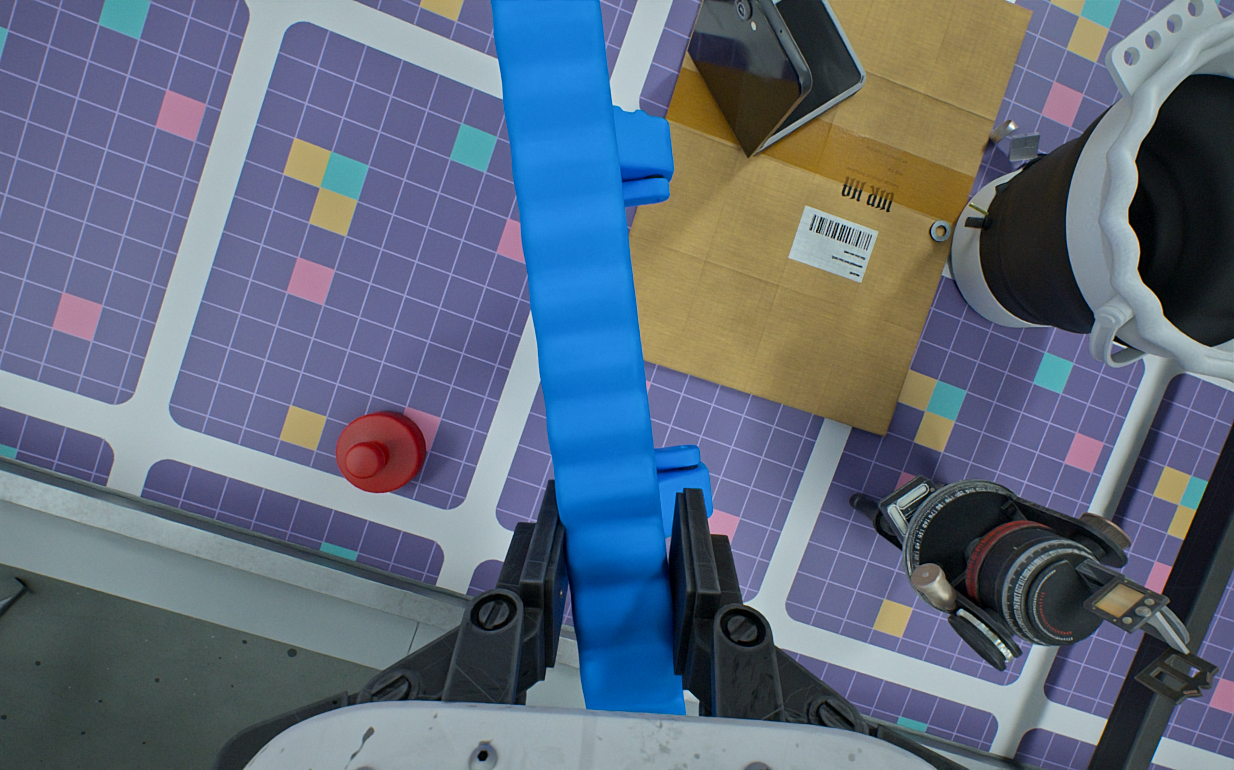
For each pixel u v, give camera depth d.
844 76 0.456
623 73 0.455
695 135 0.460
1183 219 0.427
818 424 0.494
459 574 0.479
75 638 1.308
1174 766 0.554
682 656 0.119
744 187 0.467
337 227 0.447
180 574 0.461
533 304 0.121
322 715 0.072
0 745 1.316
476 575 0.481
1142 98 0.297
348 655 0.478
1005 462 0.512
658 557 0.125
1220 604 0.543
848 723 0.092
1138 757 0.452
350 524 0.468
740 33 0.360
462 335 0.462
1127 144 0.297
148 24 0.424
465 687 0.089
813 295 0.479
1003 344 0.502
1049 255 0.368
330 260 0.449
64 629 1.305
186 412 0.450
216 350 0.448
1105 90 0.489
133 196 0.433
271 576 0.453
